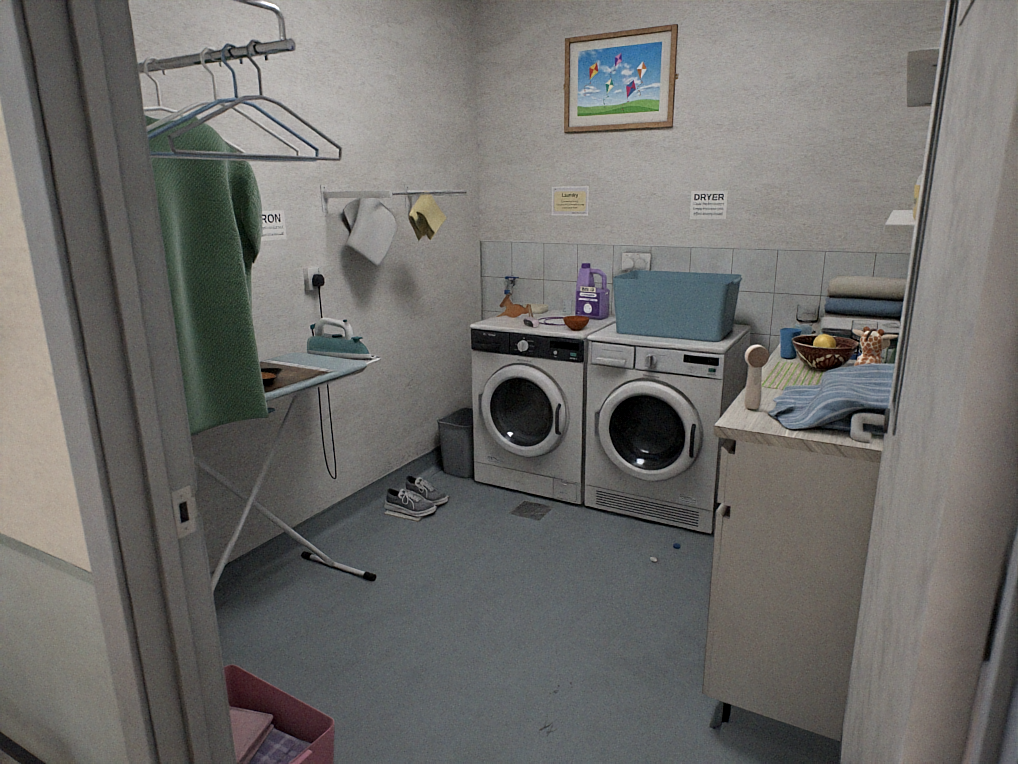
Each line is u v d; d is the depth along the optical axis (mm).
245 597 2601
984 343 510
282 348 2734
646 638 2336
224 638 2363
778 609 1764
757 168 3118
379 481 3374
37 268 871
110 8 854
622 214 3477
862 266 3001
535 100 3560
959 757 591
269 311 2654
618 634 2359
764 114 3052
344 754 1870
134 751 1062
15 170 843
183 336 1537
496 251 3882
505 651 2279
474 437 3508
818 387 1927
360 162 2994
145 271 936
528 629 2392
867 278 2863
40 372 952
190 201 1537
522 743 1900
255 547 2737
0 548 1154
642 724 1962
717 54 3087
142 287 935
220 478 2250
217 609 2528
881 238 2944
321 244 2851
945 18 1223
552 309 3795
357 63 2906
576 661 2227
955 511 546
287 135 2627
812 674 1760
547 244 3717
